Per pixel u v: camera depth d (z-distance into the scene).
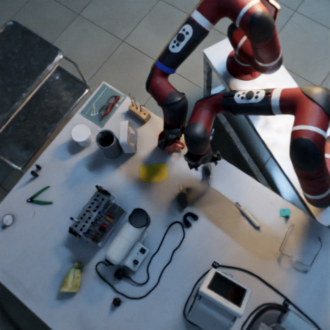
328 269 1.539
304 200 1.756
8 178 2.614
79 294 1.600
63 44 2.904
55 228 1.695
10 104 1.897
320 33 2.728
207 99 1.371
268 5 1.469
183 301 1.554
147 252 1.601
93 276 1.617
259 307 1.514
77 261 1.616
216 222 1.638
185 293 1.563
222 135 2.563
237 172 1.695
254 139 2.534
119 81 2.761
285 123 1.876
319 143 1.083
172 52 1.366
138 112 1.775
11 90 1.921
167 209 1.675
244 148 2.376
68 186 1.749
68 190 1.743
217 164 1.715
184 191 1.692
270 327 1.380
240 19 1.242
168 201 1.685
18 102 1.891
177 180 1.710
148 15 2.911
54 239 1.681
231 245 1.603
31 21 3.001
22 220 1.721
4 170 2.635
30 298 1.613
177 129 1.463
